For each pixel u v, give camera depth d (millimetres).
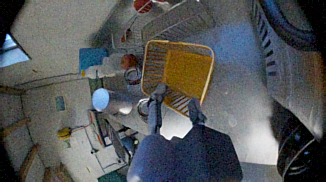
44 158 1004
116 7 319
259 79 151
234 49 176
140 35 369
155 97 100
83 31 429
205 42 218
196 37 230
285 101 58
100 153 2097
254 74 157
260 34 108
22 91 743
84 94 1936
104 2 279
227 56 191
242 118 189
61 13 213
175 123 332
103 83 783
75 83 1774
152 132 71
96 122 1663
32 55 322
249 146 178
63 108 1558
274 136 131
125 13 381
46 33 258
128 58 355
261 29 94
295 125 74
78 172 1558
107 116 2340
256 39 135
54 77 1014
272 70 92
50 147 1196
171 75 304
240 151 195
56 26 265
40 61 462
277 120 127
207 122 255
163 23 286
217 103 229
